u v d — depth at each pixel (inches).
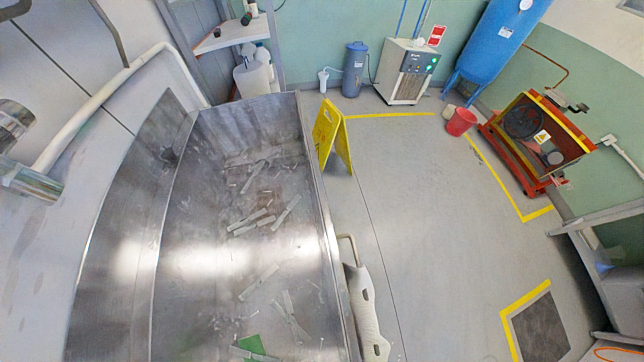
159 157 15.57
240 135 27.19
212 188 23.27
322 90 73.41
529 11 24.66
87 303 6.33
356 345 8.39
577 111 24.28
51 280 4.83
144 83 13.21
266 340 16.13
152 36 13.34
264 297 18.55
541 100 30.80
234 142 28.37
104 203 9.01
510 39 34.00
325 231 12.08
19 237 3.77
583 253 24.66
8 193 3.47
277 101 22.57
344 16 47.54
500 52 39.13
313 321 17.05
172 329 10.63
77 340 5.02
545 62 32.36
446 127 60.04
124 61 9.35
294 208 24.02
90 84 7.70
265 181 26.49
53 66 5.01
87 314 6.10
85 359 4.97
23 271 3.66
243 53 38.62
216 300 18.36
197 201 19.01
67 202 6.47
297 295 18.56
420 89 60.07
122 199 10.65
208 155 23.09
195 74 22.46
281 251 21.21
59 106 5.82
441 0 39.78
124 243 10.21
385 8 44.68
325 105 32.47
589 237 24.41
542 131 32.25
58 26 4.61
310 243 21.54
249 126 25.83
